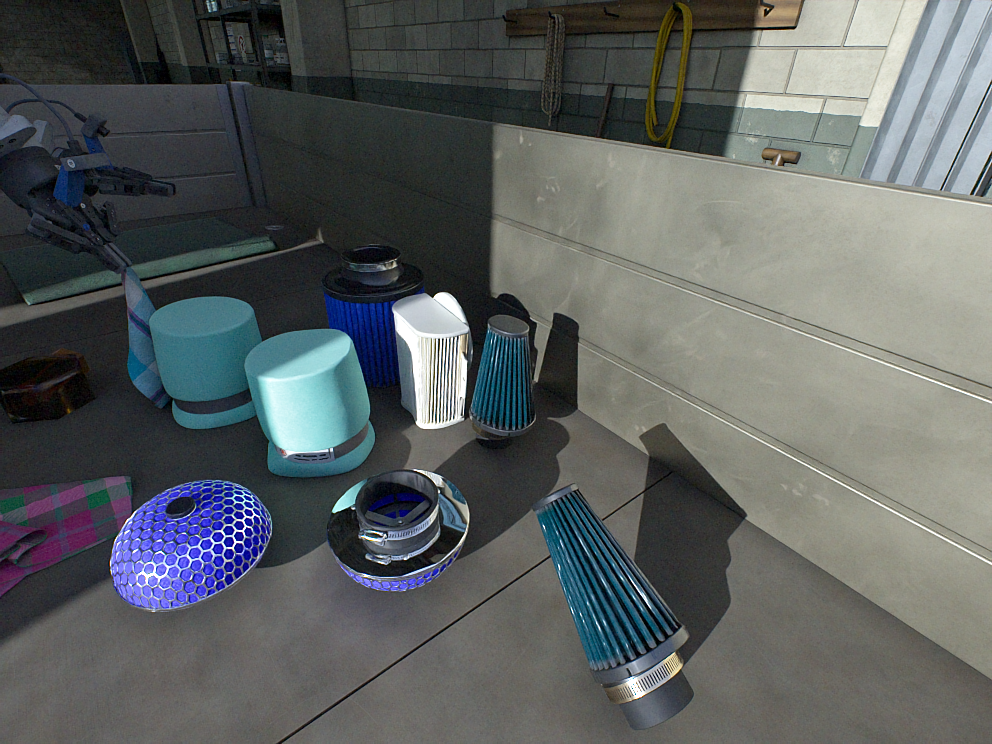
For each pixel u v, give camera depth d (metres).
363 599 0.520
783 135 1.611
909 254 0.419
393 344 0.831
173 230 1.586
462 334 0.685
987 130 0.997
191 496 0.522
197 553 0.476
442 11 2.716
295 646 0.477
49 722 0.417
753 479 0.602
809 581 0.552
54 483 0.649
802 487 0.556
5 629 0.484
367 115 1.076
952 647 0.485
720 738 0.420
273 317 1.083
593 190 0.659
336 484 0.661
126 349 0.949
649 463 0.712
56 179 0.660
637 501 0.648
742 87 1.663
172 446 0.717
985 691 0.457
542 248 0.770
